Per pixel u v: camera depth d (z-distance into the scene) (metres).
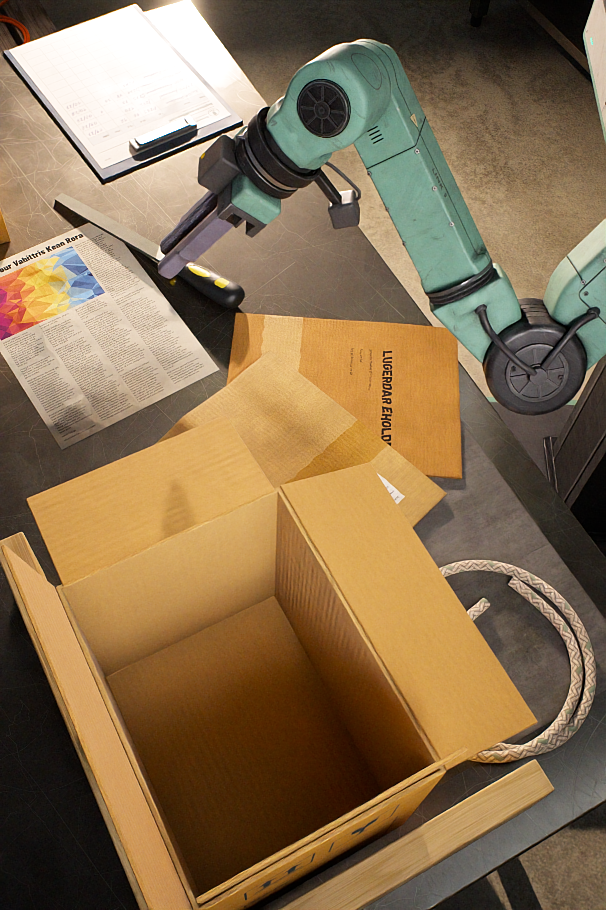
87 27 1.435
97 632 0.828
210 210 0.830
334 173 2.428
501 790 0.794
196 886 0.834
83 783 0.879
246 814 0.867
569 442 1.619
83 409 1.088
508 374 0.820
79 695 0.618
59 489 0.783
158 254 1.196
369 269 1.215
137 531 0.752
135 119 1.335
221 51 1.424
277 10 2.762
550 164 2.477
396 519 0.796
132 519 0.760
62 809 0.867
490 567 0.995
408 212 0.792
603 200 2.417
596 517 1.588
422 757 0.697
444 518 1.033
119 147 1.305
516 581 0.986
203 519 0.757
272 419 1.081
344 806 0.874
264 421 1.079
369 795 0.880
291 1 2.787
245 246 1.226
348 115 0.692
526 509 1.045
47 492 0.781
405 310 1.182
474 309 0.809
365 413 1.095
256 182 0.753
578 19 2.473
